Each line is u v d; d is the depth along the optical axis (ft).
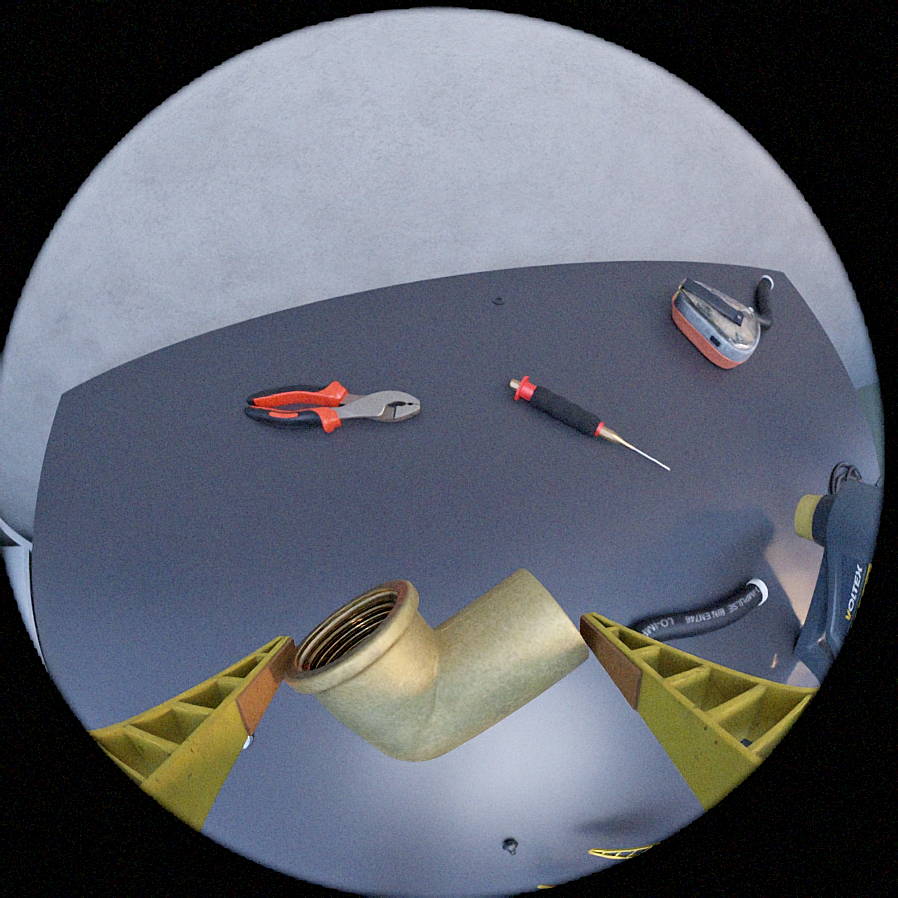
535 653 0.289
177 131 0.852
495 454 1.237
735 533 1.055
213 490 1.238
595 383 1.339
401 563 1.101
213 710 0.201
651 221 1.655
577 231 1.707
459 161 1.321
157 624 1.028
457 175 1.380
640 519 1.109
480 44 0.820
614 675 0.266
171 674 0.952
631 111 1.076
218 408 1.395
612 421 1.266
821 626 0.701
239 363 1.492
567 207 1.574
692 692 0.201
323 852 0.683
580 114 1.126
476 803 0.778
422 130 1.173
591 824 0.698
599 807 0.727
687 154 1.243
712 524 1.078
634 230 1.711
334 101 0.990
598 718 0.864
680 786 0.704
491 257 1.806
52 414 1.917
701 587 0.995
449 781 0.815
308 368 1.446
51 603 1.030
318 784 0.813
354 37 0.721
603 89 0.989
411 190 1.415
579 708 0.884
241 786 0.789
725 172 1.288
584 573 1.053
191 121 0.842
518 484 1.188
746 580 0.981
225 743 0.191
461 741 0.287
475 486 1.194
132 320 1.595
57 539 1.171
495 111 1.121
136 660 0.964
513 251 1.788
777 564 0.985
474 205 1.526
